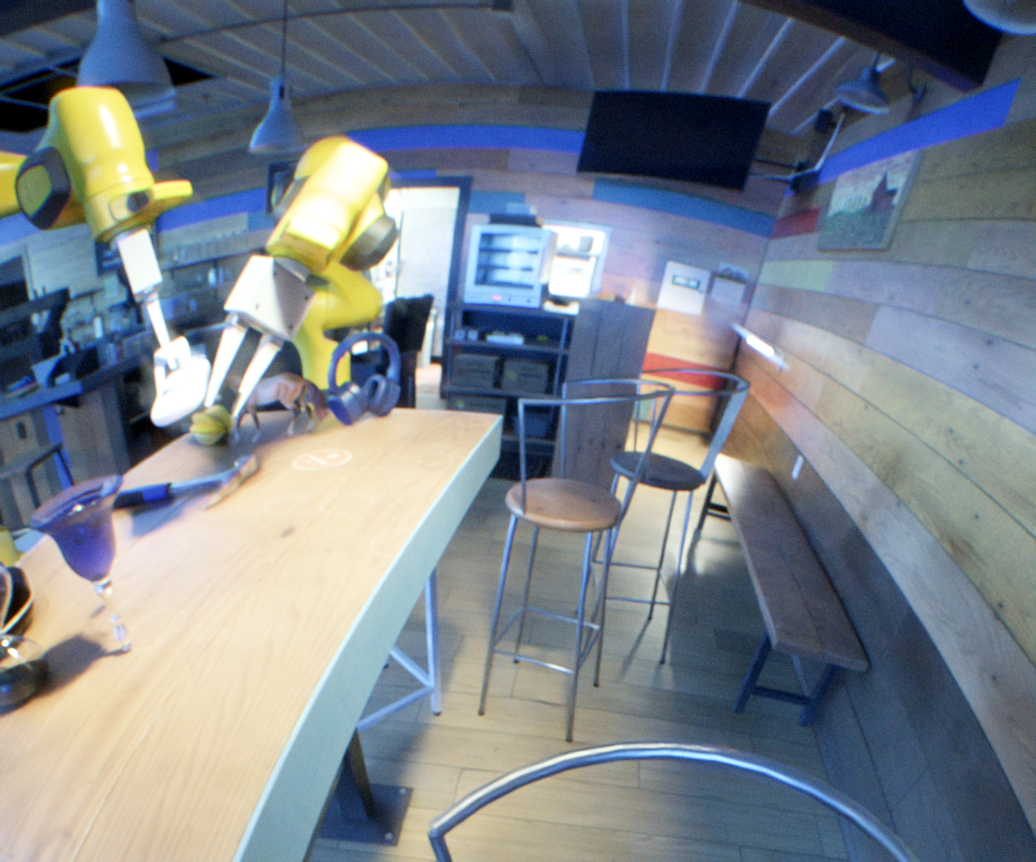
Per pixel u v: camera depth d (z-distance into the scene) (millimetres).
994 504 1187
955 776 1374
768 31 874
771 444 2953
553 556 2650
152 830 338
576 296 3431
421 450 799
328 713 475
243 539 566
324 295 746
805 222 2300
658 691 2180
